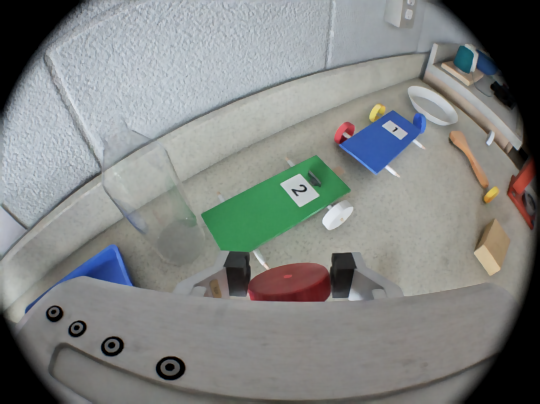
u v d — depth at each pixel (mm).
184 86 284
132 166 280
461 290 70
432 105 462
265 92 336
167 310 75
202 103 321
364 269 107
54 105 182
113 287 84
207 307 77
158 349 60
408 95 481
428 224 306
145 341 62
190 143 314
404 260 282
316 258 292
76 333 59
